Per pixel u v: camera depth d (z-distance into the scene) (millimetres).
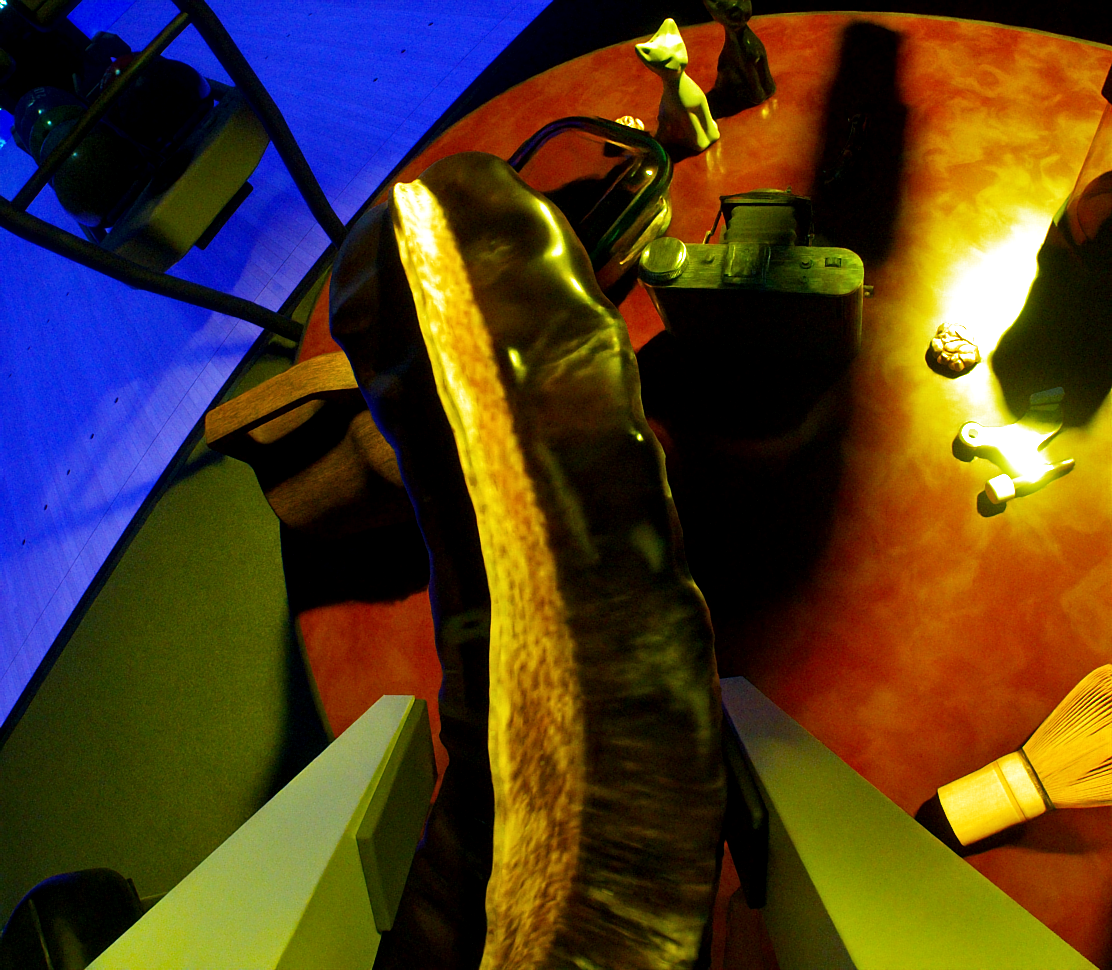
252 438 354
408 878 77
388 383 94
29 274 2326
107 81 1217
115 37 1721
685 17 1447
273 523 1166
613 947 64
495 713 63
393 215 91
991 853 239
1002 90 435
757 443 383
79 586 1292
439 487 86
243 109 1164
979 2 1061
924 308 383
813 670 312
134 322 1718
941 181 419
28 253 2458
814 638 320
